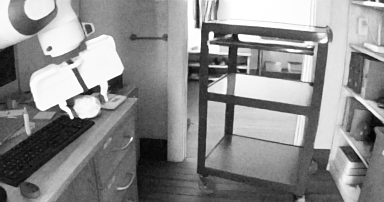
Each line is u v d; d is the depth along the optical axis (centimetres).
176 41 206.0
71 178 75.1
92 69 62.3
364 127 176.1
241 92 175.7
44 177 71.7
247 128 297.3
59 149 85.0
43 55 169.4
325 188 195.8
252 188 199.7
